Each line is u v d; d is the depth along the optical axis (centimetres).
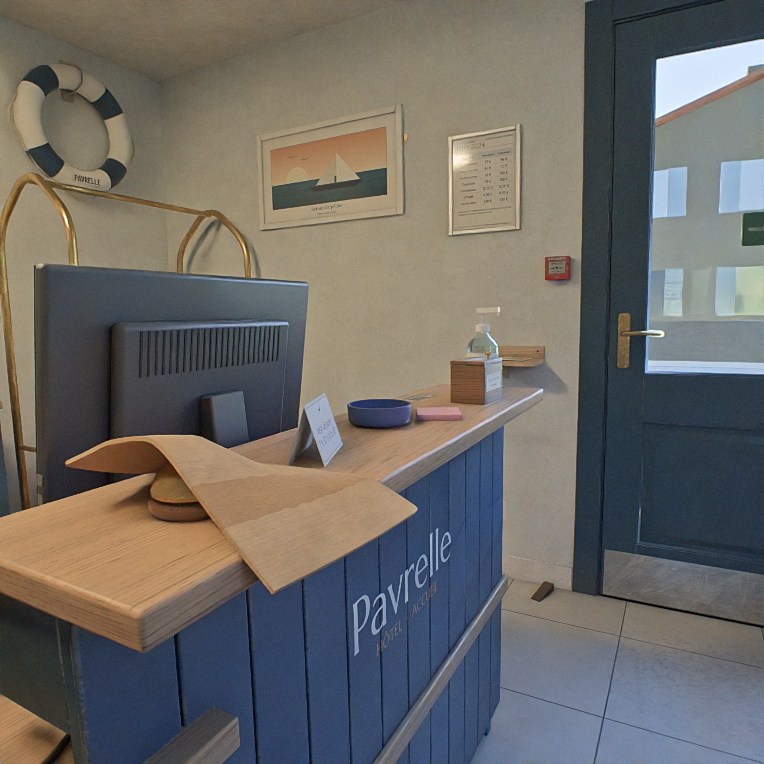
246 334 86.9
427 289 241.2
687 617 203.1
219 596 40.3
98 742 42.2
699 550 202.5
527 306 221.4
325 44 250.8
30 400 250.4
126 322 68.8
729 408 191.9
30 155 238.9
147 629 34.7
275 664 61.4
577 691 164.8
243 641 56.6
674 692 162.7
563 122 206.7
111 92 278.3
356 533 50.4
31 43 242.3
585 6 197.2
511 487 233.5
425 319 243.3
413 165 237.5
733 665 174.2
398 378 253.1
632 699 160.4
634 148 196.4
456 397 113.8
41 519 50.8
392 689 88.2
